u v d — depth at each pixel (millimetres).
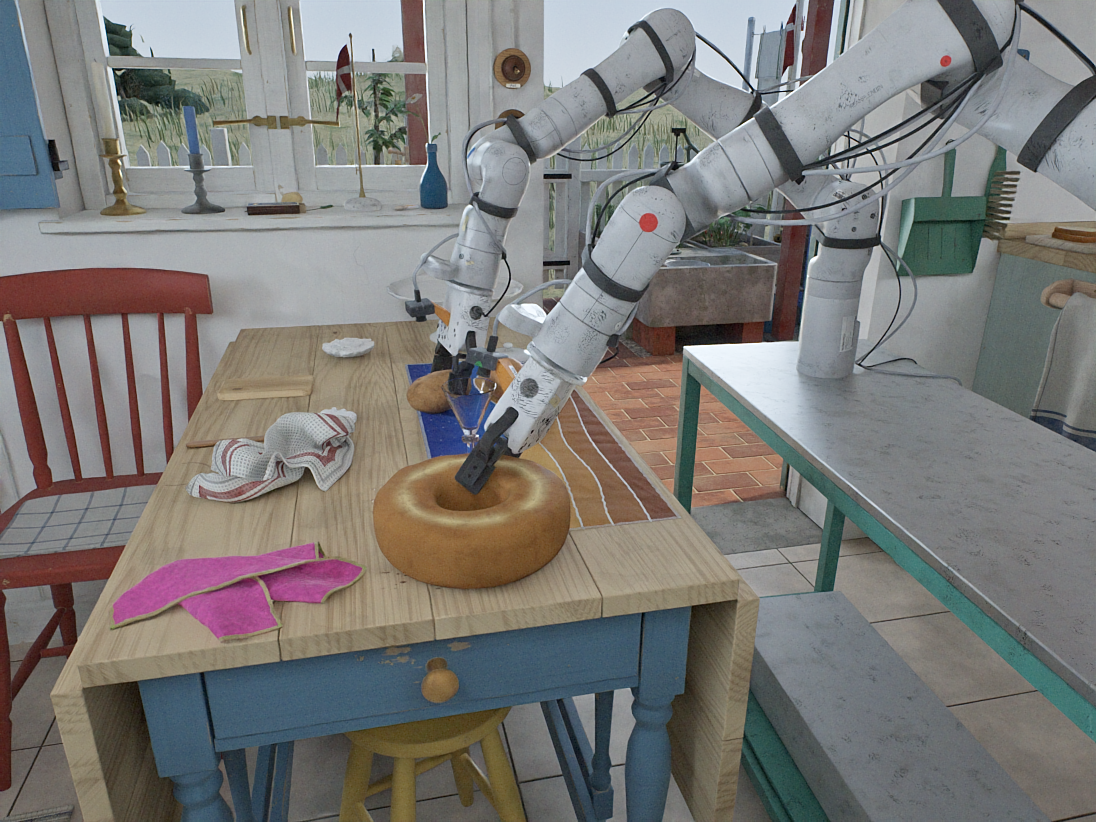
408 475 873
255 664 722
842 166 2181
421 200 1811
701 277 4011
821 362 1397
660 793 975
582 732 1393
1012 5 675
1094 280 1868
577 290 818
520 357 1468
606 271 798
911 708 1342
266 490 965
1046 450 1110
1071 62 1989
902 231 2014
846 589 2124
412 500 818
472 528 767
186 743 794
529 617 773
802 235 4129
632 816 999
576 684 878
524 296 877
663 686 913
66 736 703
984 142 2012
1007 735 1630
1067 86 708
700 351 1555
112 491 1597
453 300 1181
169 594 754
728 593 820
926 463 1065
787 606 1617
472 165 1135
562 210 5149
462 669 835
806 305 1396
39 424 1622
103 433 1663
